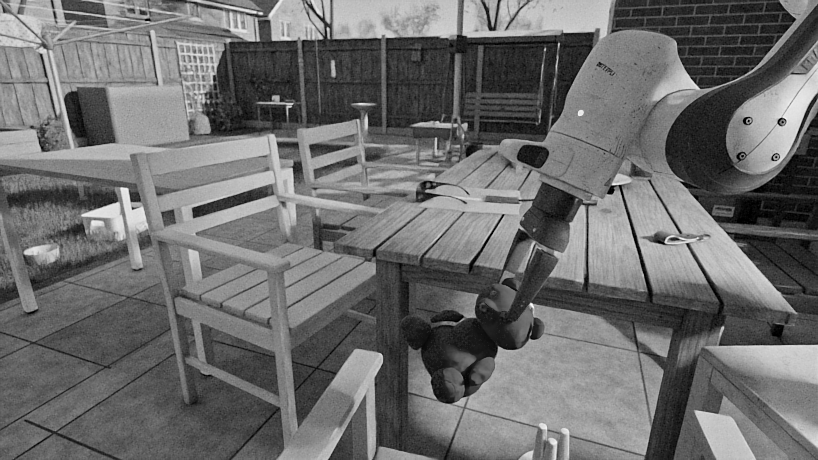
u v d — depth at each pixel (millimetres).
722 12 3402
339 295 1399
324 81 9119
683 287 794
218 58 9565
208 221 1529
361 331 2012
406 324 559
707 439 588
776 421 644
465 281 989
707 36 3478
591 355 1849
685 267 879
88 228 3078
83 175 1651
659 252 955
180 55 8663
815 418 631
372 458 802
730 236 1458
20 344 1897
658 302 779
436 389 503
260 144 1712
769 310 720
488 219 1171
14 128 5776
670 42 452
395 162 6062
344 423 619
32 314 2136
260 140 1711
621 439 1418
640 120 468
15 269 2063
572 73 7442
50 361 1785
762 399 669
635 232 1083
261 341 1256
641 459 1344
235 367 1756
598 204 1319
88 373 1715
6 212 1997
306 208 3899
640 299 788
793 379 713
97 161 1924
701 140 394
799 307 1466
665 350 1887
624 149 478
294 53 9203
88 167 1796
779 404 658
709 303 749
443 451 1368
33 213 3692
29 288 2120
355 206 1643
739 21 3381
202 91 9127
